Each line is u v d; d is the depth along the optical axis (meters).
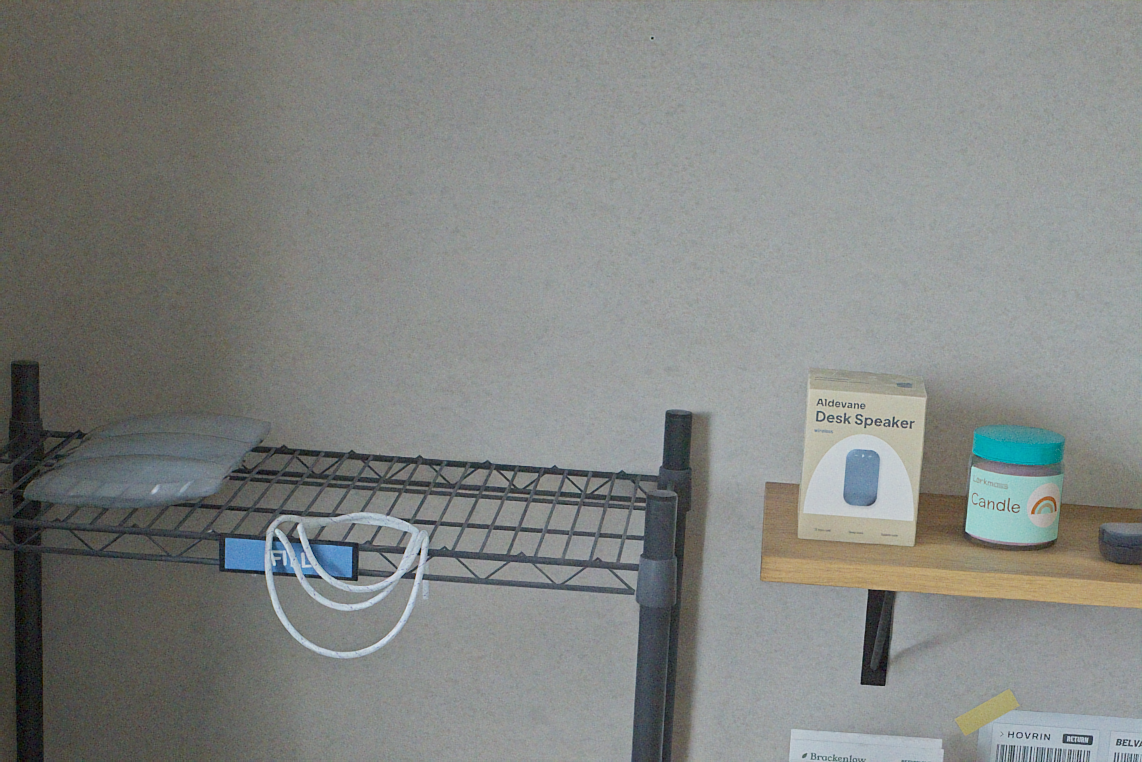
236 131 2.475
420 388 2.552
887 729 2.670
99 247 2.503
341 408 2.556
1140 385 2.572
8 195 2.486
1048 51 2.474
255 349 2.536
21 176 2.482
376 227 2.505
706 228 2.514
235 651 2.626
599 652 2.637
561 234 2.512
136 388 2.544
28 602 2.564
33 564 2.556
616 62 2.466
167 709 2.641
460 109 2.475
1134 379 2.570
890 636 2.640
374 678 2.638
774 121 2.486
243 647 2.625
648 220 2.511
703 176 2.500
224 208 2.496
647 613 2.245
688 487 2.553
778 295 2.535
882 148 2.497
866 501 2.379
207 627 2.617
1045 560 2.386
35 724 2.604
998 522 2.398
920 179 2.506
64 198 2.489
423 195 2.497
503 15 2.450
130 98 2.463
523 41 2.458
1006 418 2.578
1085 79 2.483
